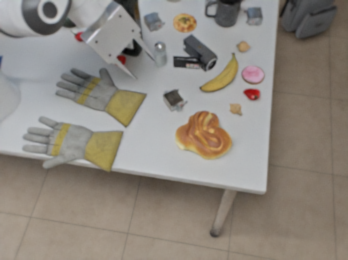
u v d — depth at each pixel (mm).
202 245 1615
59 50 1187
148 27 1219
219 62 1160
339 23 2223
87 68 1152
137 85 1120
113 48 868
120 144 1025
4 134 1043
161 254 1598
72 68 1139
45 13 695
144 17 1214
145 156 1007
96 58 1171
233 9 1157
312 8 2025
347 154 1817
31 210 1697
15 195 1732
